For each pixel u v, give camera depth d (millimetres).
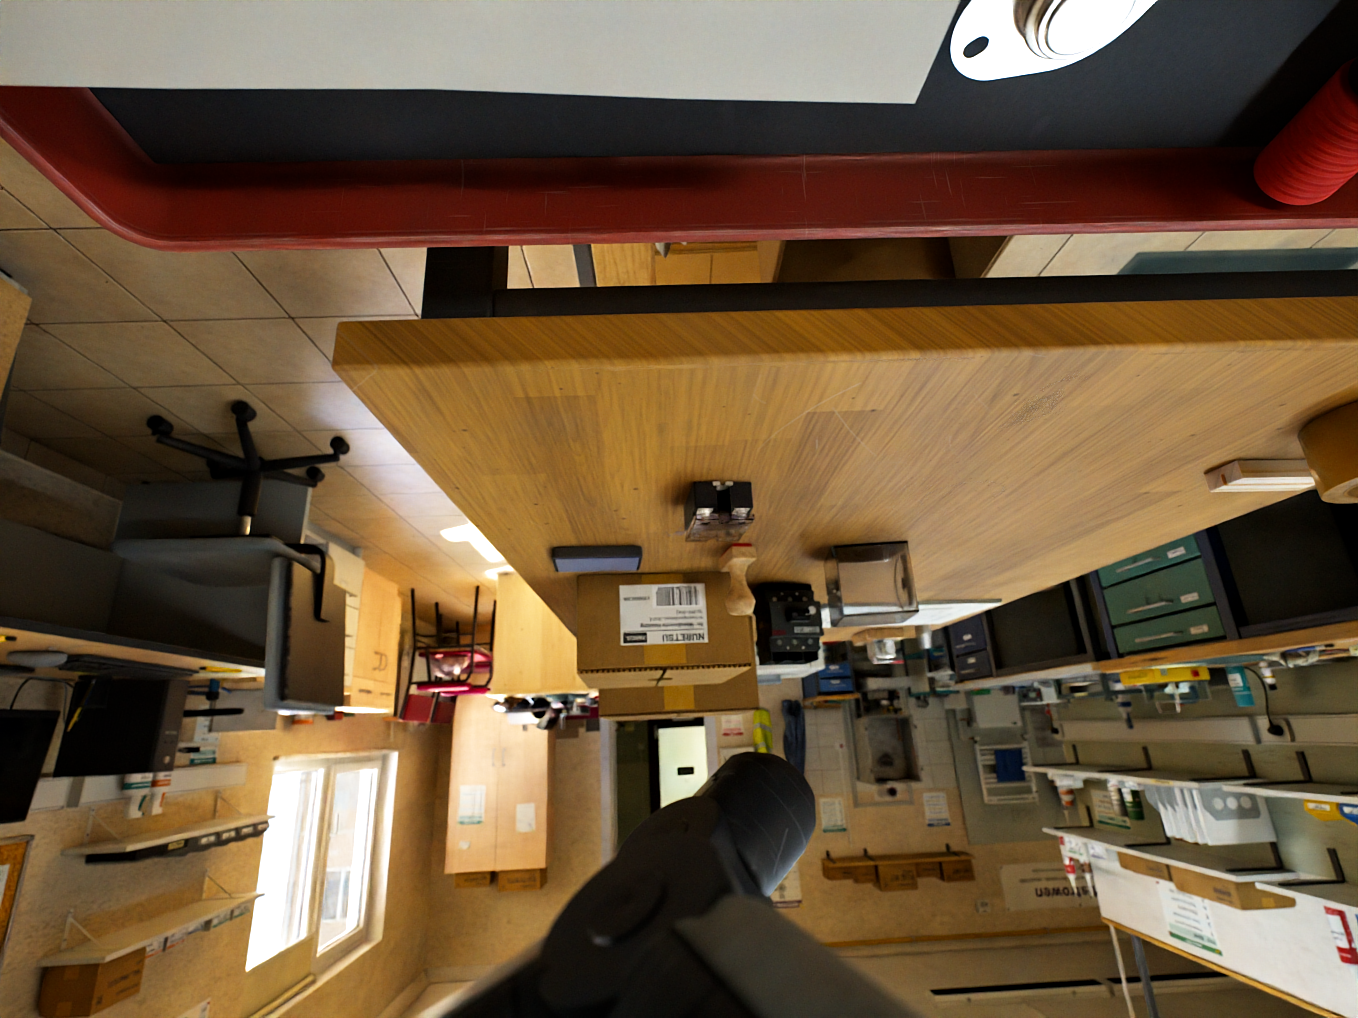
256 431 2113
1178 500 592
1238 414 422
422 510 2903
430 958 5321
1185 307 347
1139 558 2340
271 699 1724
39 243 1304
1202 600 2077
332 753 3879
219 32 139
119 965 2134
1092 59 206
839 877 5382
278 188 231
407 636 4992
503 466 447
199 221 225
